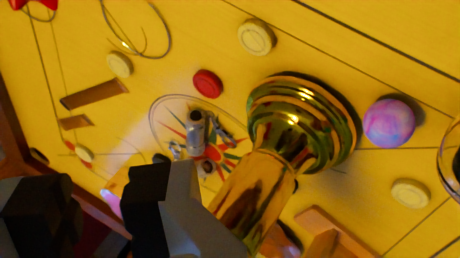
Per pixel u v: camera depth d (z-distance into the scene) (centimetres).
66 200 11.4
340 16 34.7
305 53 38.8
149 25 46.5
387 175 43.9
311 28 36.7
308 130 39.1
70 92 65.0
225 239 8.6
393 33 33.5
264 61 41.8
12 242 10.4
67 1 50.7
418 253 49.7
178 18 43.6
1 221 10.1
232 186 36.9
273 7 37.2
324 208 52.8
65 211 11.6
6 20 60.3
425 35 32.4
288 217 58.2
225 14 40.3
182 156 61.3
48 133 79.4
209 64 45.9
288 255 63.9
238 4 38.8
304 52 38.7
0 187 11.1
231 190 36.6
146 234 10.4
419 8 31.3
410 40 33.2
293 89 39.6
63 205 11.3
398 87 36.4
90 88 61.1
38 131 81.1
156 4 43.9
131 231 10.4
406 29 32.8
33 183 11.1
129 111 60.3
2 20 60.8
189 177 10.6
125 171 72.5
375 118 35.7
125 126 63.6
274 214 37.0
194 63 47.0
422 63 34.0
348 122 39.5
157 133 60.5
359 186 47.0
